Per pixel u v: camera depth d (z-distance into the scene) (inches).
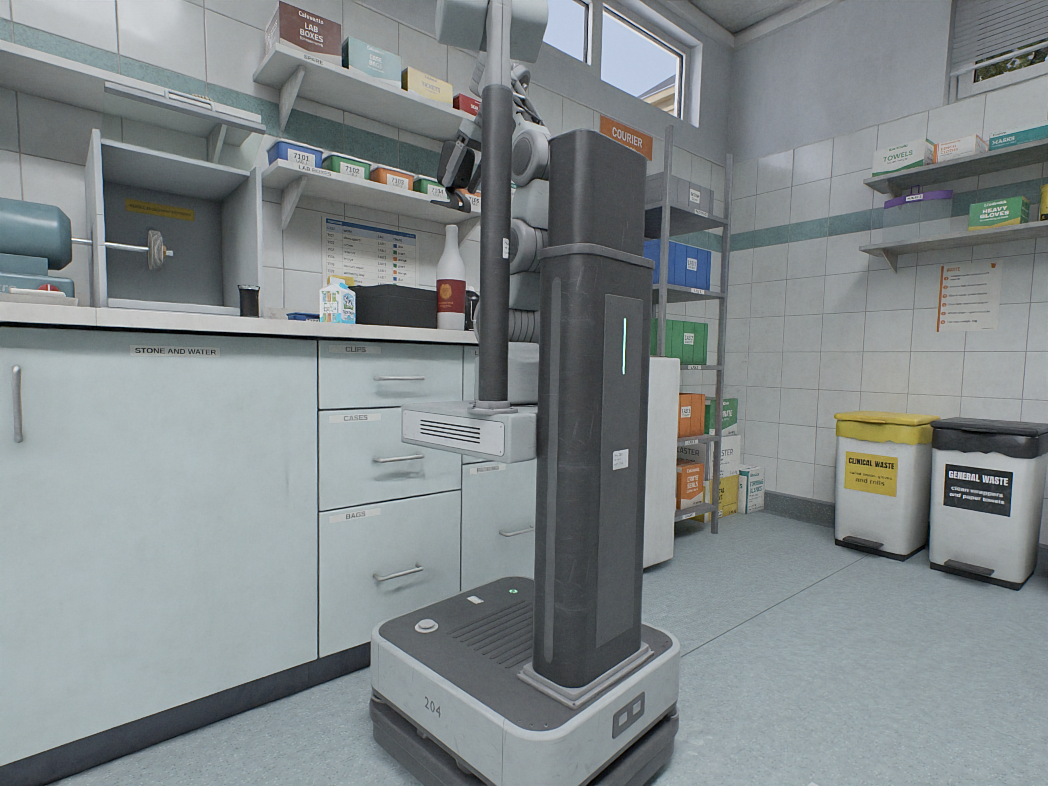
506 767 34.04
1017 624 72.20
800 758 46.50
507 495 65.81
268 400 48.06
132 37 59.07
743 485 121.52
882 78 107.08
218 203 61.68
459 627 46.27
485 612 49.21
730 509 120.36
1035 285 91.42
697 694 54.91
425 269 82.52
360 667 58.14
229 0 64.48
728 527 111.20
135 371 41.98
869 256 109.32
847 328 112.54
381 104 71.14
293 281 70.65
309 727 49.03
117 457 41.62
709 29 121.70
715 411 105.62
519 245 40.60
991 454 84.12
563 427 36.06
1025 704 55.13
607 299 36.23
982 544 85.50
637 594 41.23
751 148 126.90
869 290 109.39
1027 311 92.21
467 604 50.74
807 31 117.25
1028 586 84.95
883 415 97.43
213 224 61.49
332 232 73.19
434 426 41.00
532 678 38.62
